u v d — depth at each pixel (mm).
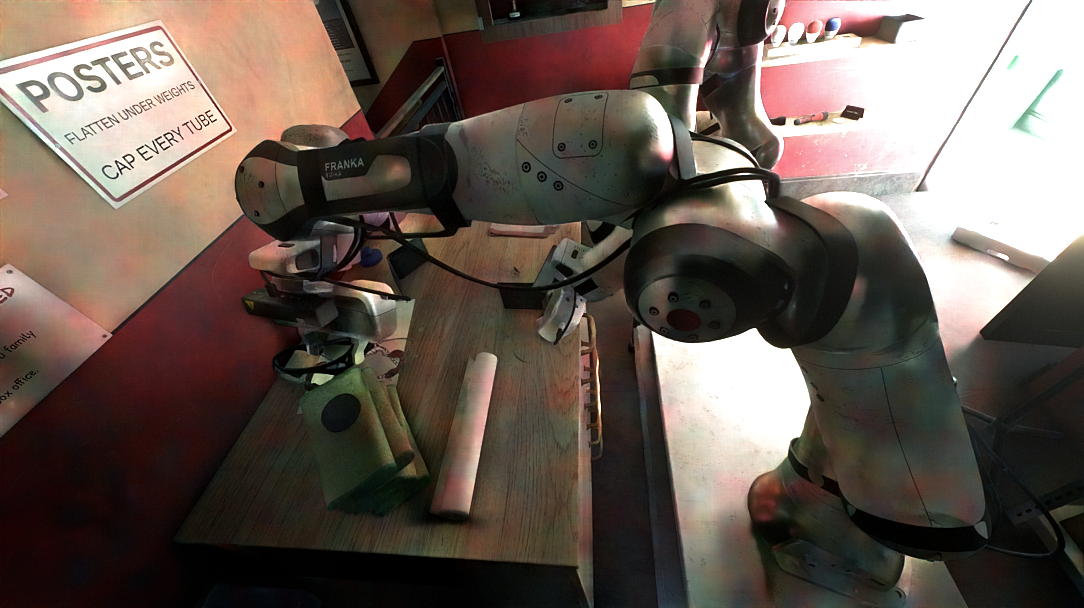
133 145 630
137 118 637
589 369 1179
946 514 323
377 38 1998
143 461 625
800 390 806
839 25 1768
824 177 2383
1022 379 1504
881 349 299
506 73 2115
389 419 626
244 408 805
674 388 849
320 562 773
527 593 858
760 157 839
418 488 652
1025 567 1122
